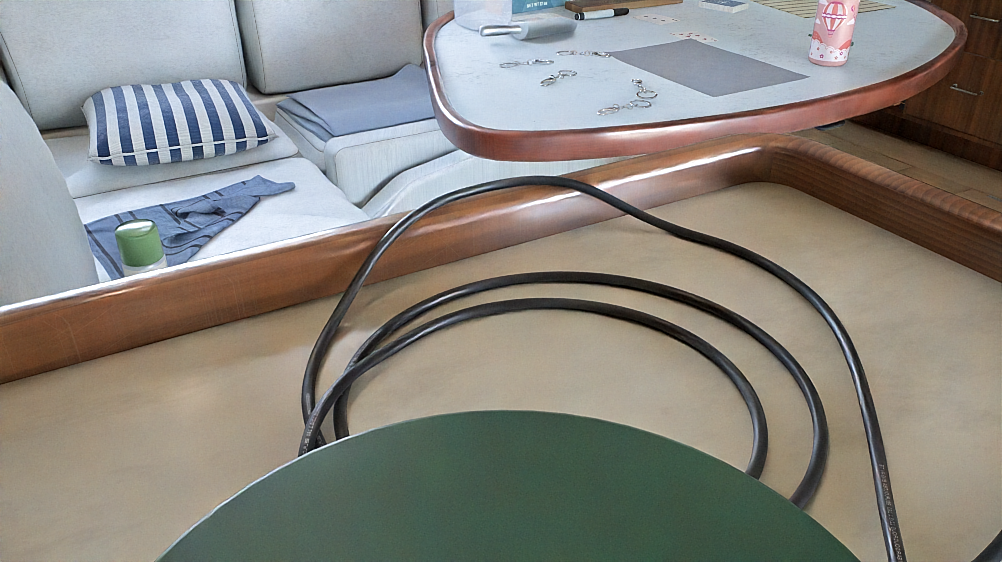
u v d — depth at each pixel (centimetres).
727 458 27.5
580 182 41.0
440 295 35.8
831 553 7.7
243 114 177.2
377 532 7.9
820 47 140.0
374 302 36.2
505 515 8.1
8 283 79.0
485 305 35.0
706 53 149.0
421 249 38.1
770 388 30.7
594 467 8.7
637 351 32.9
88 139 190.5
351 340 33.7
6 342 30.6
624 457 8.8
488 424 9.3
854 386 30.8
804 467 27.1
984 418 29.2
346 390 30.1
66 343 31.8
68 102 193.5
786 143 46.2
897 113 305.2
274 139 191.1
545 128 115.3
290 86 219.6
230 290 34.2
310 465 8.7
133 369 32.0
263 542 7.8
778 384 31.0
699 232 40.8
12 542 24.5
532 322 34.7
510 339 33.7
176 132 170.6
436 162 185.6
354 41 221.3
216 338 33.8
